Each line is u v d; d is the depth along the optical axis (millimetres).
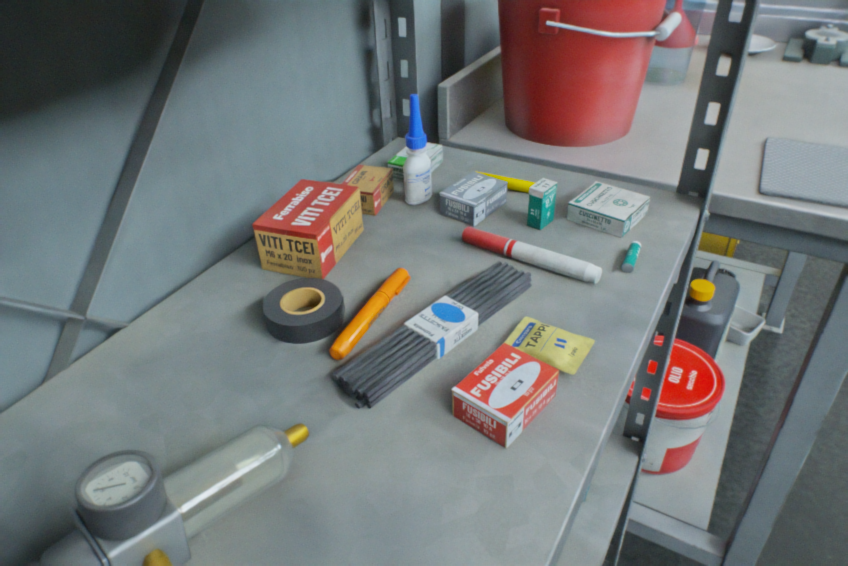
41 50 449
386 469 413
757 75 1124
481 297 534
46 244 490
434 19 908
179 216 597
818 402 881
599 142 904
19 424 456
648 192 705
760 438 1572
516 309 544
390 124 836
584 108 865
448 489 399
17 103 444
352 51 761
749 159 854
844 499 1425
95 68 487
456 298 531
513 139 933
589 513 833
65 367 501
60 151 480
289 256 584
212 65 584
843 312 800
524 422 432
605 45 810
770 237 799
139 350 517
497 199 676
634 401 895
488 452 422
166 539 340
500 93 1063
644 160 862
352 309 552
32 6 436
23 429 452
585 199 656
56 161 479
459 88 925
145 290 585
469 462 416
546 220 648
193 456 427
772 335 1879
